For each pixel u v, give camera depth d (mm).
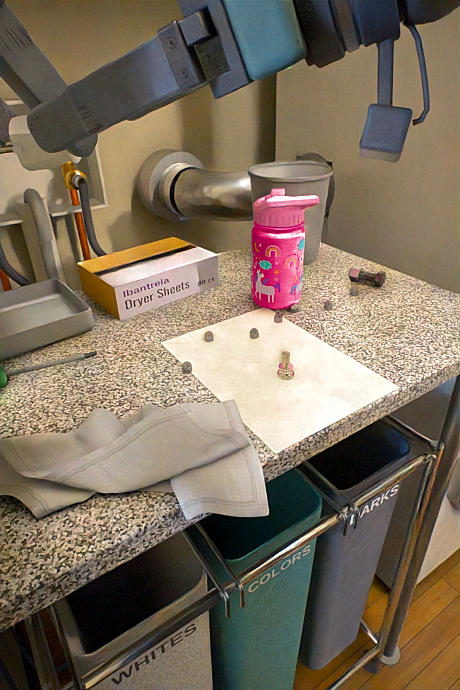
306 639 886
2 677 763
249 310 646
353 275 709
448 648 1097
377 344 558
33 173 885
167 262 679
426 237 788
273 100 1110
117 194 997
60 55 831
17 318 640
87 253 973
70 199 944
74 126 252
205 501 353
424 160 746
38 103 271
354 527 607
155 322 625
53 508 354
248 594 593
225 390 488
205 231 1162
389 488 700
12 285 957
